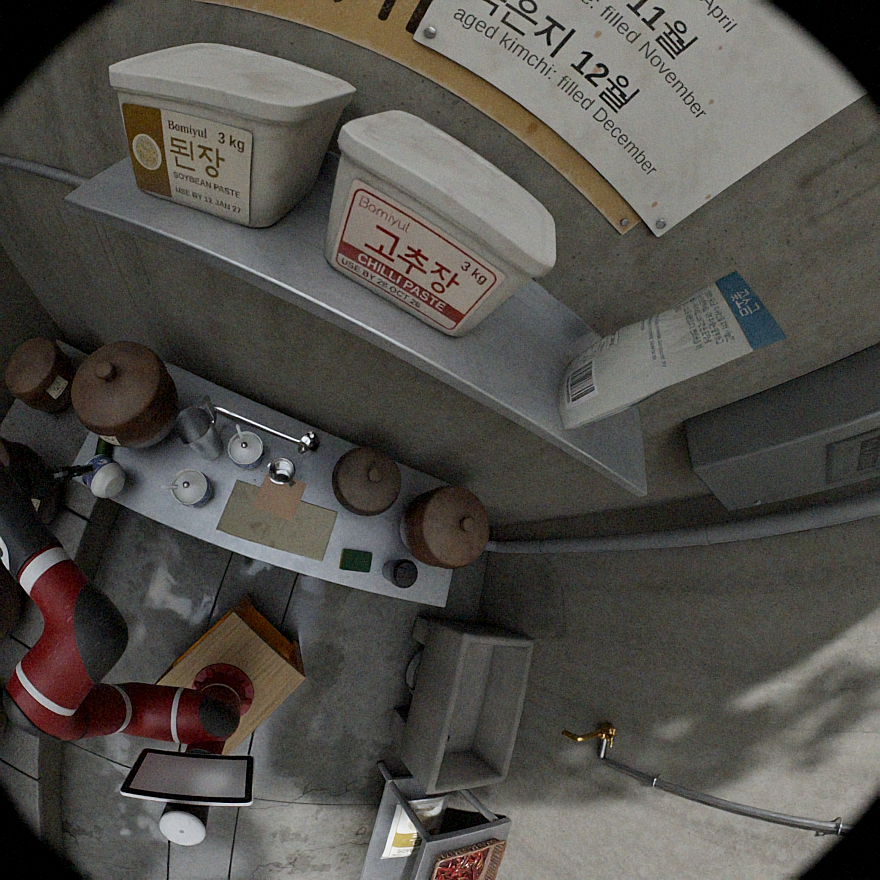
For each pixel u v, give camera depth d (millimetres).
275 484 828
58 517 637
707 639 651
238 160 162
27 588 185
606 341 356
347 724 1133
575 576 1208
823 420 292
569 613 1148
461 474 1159
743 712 451
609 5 84
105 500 816
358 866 804
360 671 1255
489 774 914
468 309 269
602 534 1178
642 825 451
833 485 381
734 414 454
